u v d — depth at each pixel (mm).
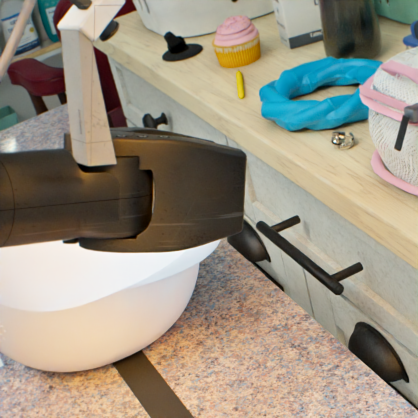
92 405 859
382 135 822
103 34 602
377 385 817
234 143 1117
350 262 990
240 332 910
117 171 639
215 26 1285
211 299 962
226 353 888
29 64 2205
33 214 605
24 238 615
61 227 627
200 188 667
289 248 986
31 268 967
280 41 1218
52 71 2123
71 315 809
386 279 929
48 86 2117
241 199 692
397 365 969
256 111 1046
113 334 840
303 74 1046
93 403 861
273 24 1280
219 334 913
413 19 1181
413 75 767
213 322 930
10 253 948
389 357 970
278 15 1176
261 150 1002
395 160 825
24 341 821
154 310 849
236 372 863
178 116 1297
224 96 1098
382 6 1212
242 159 682
